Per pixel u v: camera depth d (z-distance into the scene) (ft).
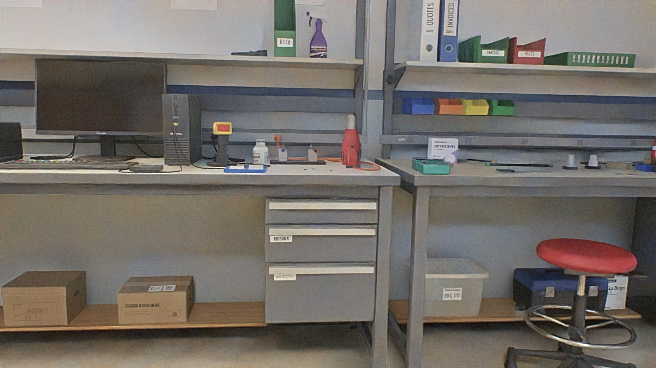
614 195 6.218
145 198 7.946
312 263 5.934
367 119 8.106
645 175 6.256
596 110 8.203
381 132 8.158
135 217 7.974
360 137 7.831
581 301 6.495
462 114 7.524
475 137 8.008
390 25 7.765
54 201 7.818
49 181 5.402
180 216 8.040
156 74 6.876
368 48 7.674
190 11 7.609
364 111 7.811
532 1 8.088
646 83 8.474
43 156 7.073
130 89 6.849
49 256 7.932
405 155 8.252
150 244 8.058
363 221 5.918
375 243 5.971
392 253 8.474
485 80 8.200
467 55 7.654
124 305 7.137
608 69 7.422
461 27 8.039
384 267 6.012
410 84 8.091
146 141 7.631
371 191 5.912
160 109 6.898
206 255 8.172
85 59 7.191
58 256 7.945
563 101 8.379
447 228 8.504
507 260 8.694
